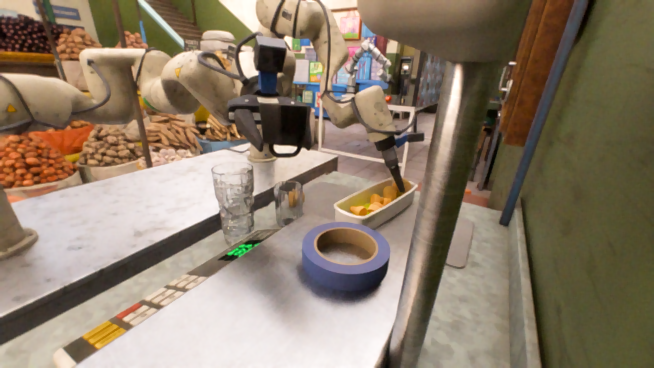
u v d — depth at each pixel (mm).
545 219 454
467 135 146
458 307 437
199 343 238
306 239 349
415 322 204
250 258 348
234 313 269
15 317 394
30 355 340
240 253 438
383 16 57
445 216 166
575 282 283
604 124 325
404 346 216
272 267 334
